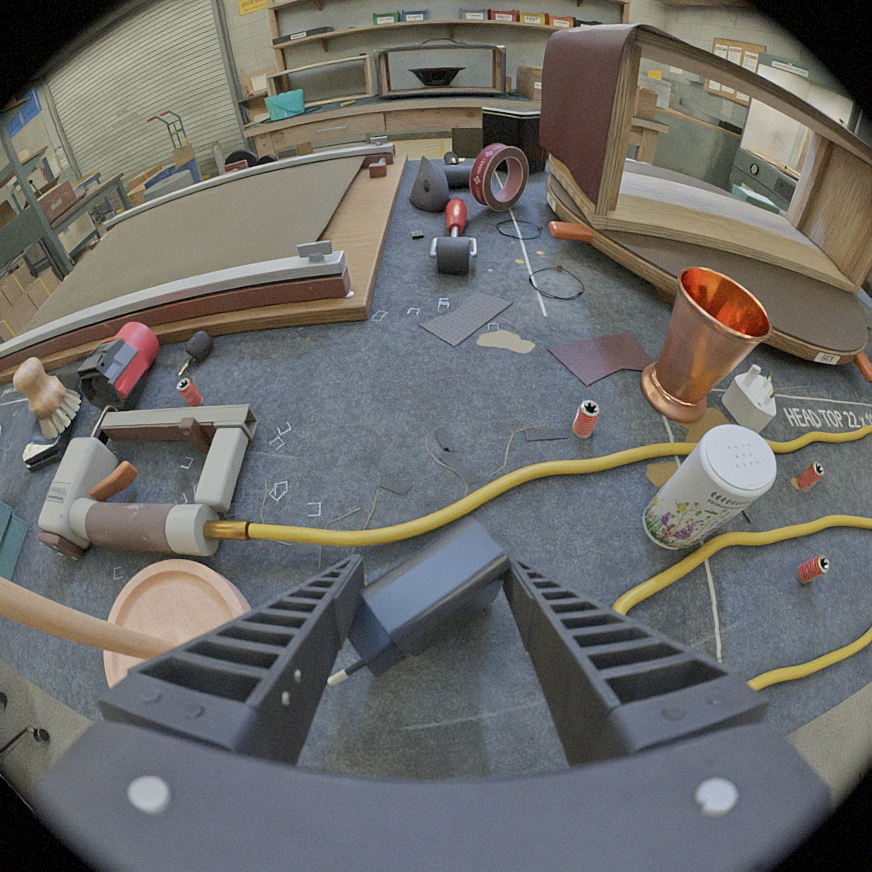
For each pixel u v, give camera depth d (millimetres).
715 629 192
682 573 210
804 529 210
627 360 324
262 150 1397
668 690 69
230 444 260
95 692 175
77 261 3135
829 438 256
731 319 243
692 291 249
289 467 280
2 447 318
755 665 172
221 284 338
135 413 281
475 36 1300
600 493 255
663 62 299
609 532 239
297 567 237
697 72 277
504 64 1093
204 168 3830
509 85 1420
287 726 69
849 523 206
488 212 511
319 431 297
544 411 297
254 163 688
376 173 579
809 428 273
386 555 240
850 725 544
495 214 507
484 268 416
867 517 211
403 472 273
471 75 1514
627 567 224
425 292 393
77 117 2490
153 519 216
